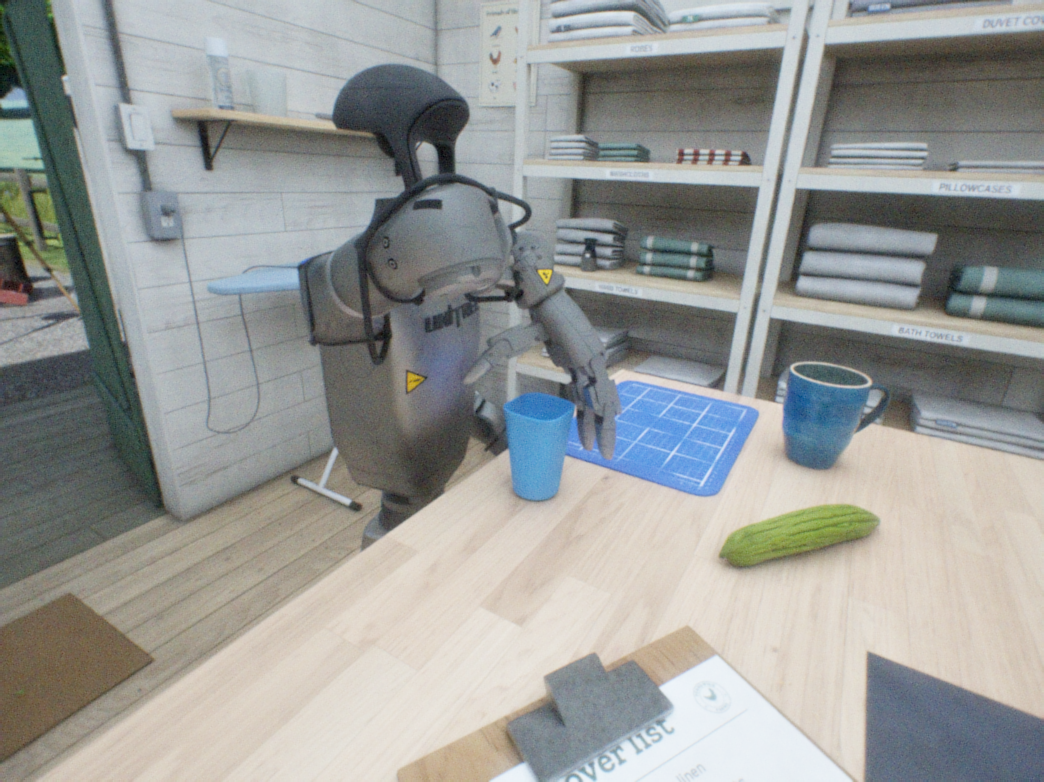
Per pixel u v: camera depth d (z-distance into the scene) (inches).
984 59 63.95
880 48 64.18
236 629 60.26
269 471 88.44
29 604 62.36
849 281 65.82
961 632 16.87
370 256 15.68
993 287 58.58
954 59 65.26
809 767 12.44
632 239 91.43
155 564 69.36
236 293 63.93
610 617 16.85
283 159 79.13
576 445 27.31
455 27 96.90
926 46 62.40
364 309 16.26
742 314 68.73
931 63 66.39
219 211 72.89
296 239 83.69
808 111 59.29
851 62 70.24
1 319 167.75
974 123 65.94
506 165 99.43
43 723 49.19
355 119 21.87
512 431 21.68
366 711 13.61
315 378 92.38
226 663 14.74
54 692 52.07
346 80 85.31
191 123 67.73
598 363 20.82
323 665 14.81
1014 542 21.36
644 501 23.00
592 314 99.07
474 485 23.62
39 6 57.87
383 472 26.20
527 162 77.94
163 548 72.26
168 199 65.65
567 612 16.97
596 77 86.97
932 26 52.42
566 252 84.80
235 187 74.06
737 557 18.96
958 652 16.13
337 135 86.01
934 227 70.66
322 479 85.77
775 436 29.48
